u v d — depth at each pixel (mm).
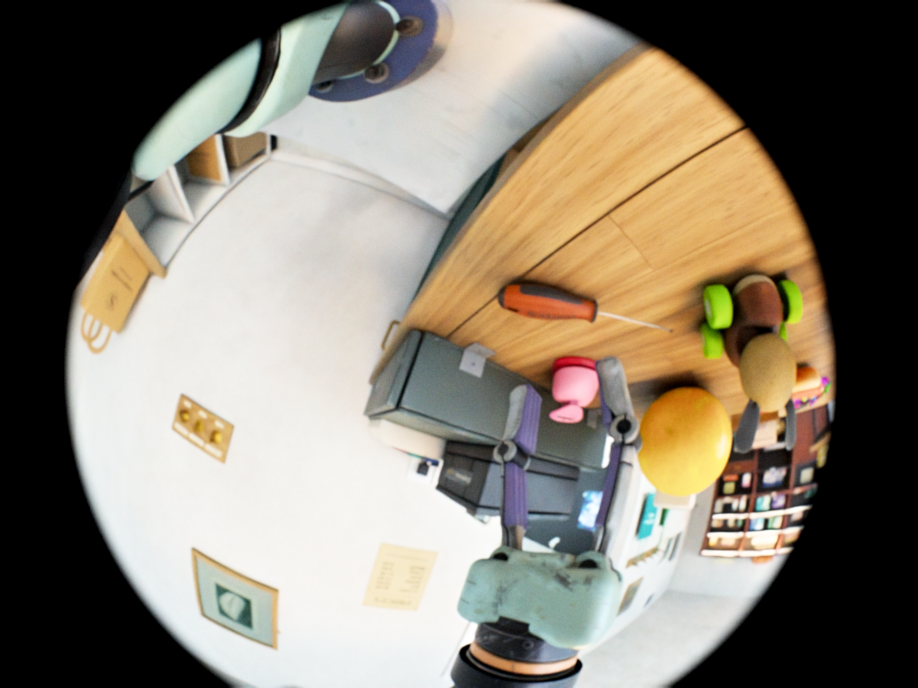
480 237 149
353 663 415
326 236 764
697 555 1537
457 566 712
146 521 235
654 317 153
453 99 142
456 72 109
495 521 810
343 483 642
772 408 50
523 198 112
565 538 4072
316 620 451
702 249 81
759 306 57
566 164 83
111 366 258
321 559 545
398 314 825
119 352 293
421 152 216
